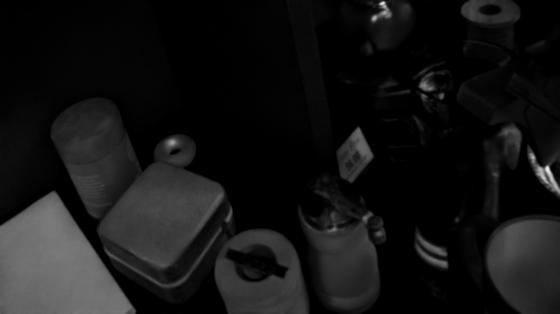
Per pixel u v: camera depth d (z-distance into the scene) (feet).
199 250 1.563
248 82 1.632
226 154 2.026
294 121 1.478
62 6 1.927
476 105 0.865
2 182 2.001
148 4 2.105
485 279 1.094
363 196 1.711
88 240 1.839
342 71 2.035
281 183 1.764
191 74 2.069
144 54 2.160
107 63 2.086
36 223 1.920
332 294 1.386
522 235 1.186
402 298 1.409
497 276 1.219
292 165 1.622
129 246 1.572
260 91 1.585
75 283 1.661
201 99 2.099
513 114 0.882
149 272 1.538
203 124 2.208
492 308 1.089
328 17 2.643
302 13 1.277
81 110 1.871
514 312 1.012
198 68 1.968
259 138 1.756
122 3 2.046
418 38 2.091
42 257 1.782
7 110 1.932
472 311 1.339
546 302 1.273
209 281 1.592
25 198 2.069
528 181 1.609
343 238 1.281
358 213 1.214
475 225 1.236
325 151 1.469
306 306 1.140
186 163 2.000
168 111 2.303
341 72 2.032
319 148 1.452
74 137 1.750
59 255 1.770
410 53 2.025
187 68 2.078
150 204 1.673
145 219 1.626
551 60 0.824
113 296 1.583
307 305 1.146
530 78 0.811
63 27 1.951
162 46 2.194
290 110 1.469
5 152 1.973
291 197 1.742
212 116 2.074
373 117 1.998
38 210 1.971
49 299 1.636
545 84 0.792
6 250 1.847
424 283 1.428
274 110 1.559
